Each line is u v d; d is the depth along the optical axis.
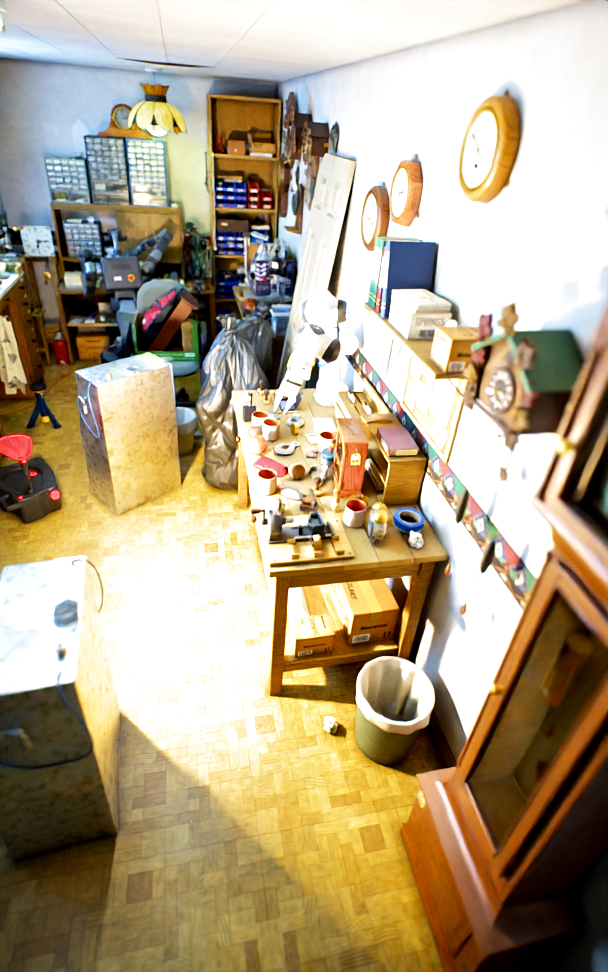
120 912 1.574
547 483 0.966
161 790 1.864
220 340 3.105
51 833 1.631
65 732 1.384
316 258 3.089
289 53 2.415
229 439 3.165
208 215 4.955
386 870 1.708
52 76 4.186
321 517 1.864
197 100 4.457
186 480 3.441
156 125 3.897
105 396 2.705
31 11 1.820
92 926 1.543
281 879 1.669
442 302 1.720
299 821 1.811
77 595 1.509
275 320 3.726
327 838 1.773
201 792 1.867
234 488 3.340
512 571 1.514
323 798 1.877
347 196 2.717
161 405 2.992
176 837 1.746
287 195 4.324
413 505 2.115
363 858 1.732
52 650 1.353
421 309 1.692
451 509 1.857
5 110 4.243
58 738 1.390
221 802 1.844
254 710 2.138
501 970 1.400
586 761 0.955
